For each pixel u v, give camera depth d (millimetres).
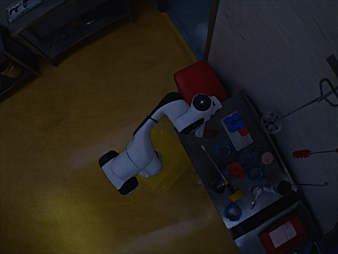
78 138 2489
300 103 987
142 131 876
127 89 2534
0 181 2487
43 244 2319
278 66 1016
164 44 2590
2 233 2375
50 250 2302
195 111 815
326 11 578
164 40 2599
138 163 852
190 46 2561
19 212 2403
